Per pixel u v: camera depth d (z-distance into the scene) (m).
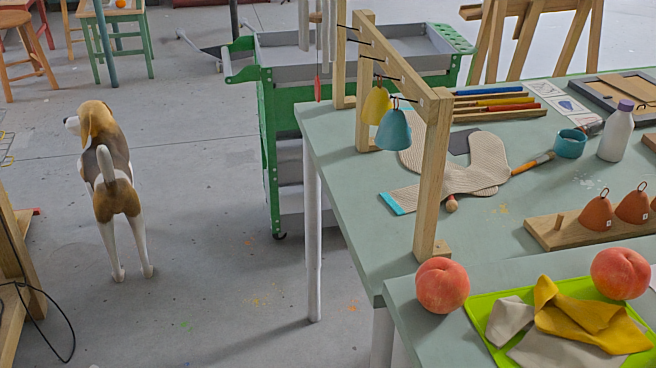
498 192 1.222
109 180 1.937
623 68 3.883
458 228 1.119
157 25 4.563
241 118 3.256
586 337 0.812
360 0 5.147
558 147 1.340
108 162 1.887
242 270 2.214
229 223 2.457
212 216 2.497
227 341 1.926
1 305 1.777
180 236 2.383
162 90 3.560
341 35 1.426
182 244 2.341
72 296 2.096
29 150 2.953
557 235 1.078
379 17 4.754
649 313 0.877
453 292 0.830
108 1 3.521
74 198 2.604
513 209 1.172
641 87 1.627
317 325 1.986
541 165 1.312
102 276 2.183
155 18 4.706
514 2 2.003
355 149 1.368
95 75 3.595
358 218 1.144
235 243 2.348
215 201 2.590
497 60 2.025
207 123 3.205
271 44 2.203
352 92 2.007
